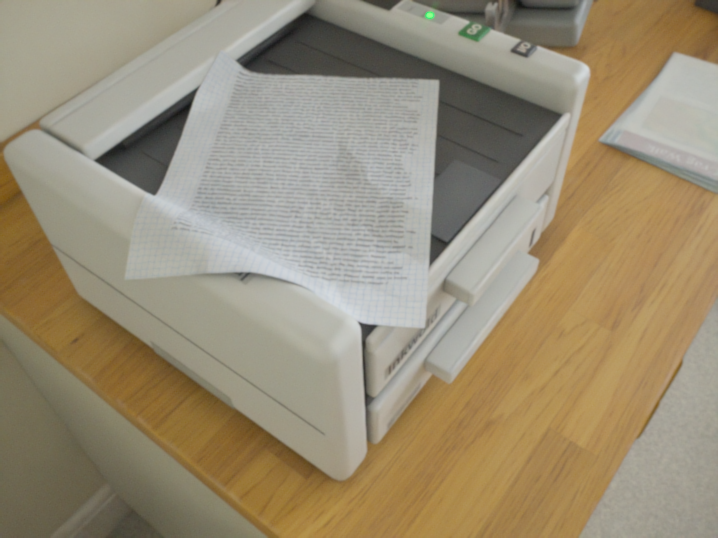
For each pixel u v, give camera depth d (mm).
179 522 944
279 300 458
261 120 623
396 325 475
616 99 894
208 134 613
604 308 691
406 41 676
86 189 530
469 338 597
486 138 600
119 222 510
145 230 501
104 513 1282
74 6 784
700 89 894
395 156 587
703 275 712
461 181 565
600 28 995
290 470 595
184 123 626
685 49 958
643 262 725
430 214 541
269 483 589
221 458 604
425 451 602
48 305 714
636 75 924
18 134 793
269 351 477
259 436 616
